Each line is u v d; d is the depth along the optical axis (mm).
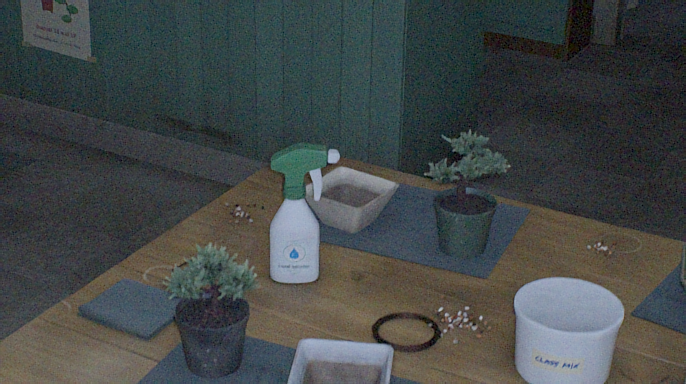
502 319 1705
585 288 1596
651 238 1938
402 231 1939
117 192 3747
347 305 1732
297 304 1732
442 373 1580
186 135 3837
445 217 1833
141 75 3835
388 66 3352
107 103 3961
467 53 3748
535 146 4136
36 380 1549
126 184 3803
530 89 4641
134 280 1787
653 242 1926
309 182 2108
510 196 3772
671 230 3579
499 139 4187
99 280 1785
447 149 3788
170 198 3715
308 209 1748
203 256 1523
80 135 4067
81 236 3478
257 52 3565
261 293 1758
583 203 3736
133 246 3428
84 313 1694
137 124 3928
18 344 1624
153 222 3567
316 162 1706
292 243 1752
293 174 1714
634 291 1784
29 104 4136
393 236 1922
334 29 3395
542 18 4889
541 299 1568
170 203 3684
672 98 4580
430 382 1561
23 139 4112
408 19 3293
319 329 1673
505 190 3812
